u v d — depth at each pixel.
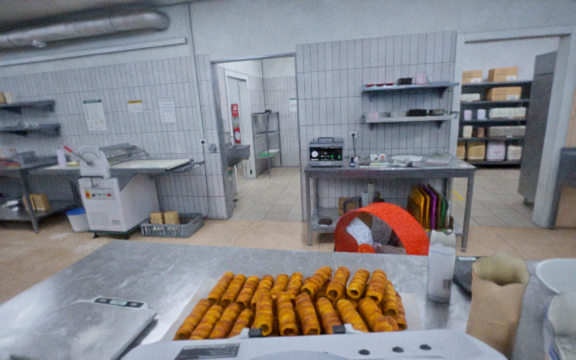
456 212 3.687
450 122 3.055
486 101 5.396
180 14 3.354
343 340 0.171
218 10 3.256
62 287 1.065
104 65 3.716
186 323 0.739
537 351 0.685
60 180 4.341
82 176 3.229
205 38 3.365
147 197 3.766
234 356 0.157
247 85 5.600
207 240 3.302
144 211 3.708
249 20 3.215
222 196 3.836
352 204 3.243
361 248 2.027
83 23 3.309
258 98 6.321
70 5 3.161
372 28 2.986
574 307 0.595
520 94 5.637
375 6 2.930
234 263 1.178
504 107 5.791
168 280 1.080
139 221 3.616
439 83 2.732
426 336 0.170
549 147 2.969
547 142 2.999
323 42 3.116
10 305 0.973
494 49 5.579
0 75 4.094
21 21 3.550
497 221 3.347
